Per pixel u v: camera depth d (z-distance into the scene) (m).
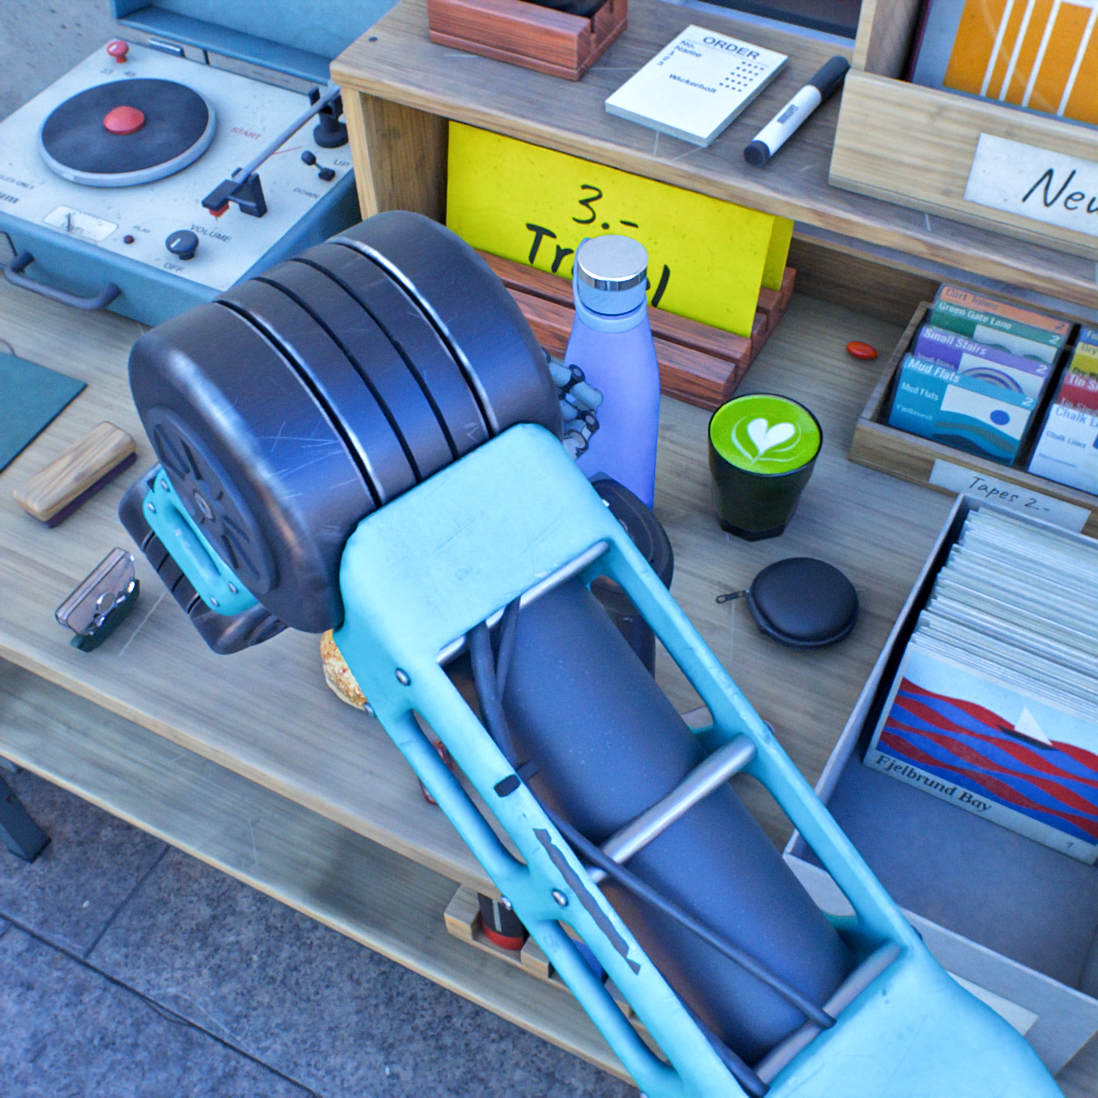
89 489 1.049
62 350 1.163
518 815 0.342
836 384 1.124
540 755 0.360
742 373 1.120
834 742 0.907
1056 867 0.845
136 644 0.966
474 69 1.000
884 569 1.000
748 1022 0.355
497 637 0.360
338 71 1.008
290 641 0.966
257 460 0.331
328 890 1.227
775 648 0.956
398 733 0.390
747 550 1.013
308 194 1.169
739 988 0.355
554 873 0.343
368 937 1.199
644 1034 1.141
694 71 0.979
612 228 1.114
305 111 1.249
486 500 0.356
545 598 0.366
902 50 0.924
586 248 0.825
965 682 0.819
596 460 0.921
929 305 1.118
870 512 1.035
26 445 1.089
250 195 1.131
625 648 0.379
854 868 0.364
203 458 0.345
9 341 1.172
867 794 0.879
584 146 0.948
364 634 0.356
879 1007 0.352
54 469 1.035
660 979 0.338
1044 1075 0.357
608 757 0.359
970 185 0.852
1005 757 0.833
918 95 0.825
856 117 0.856
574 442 0.808
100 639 0.962
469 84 0.988
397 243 0.366
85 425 1.106
